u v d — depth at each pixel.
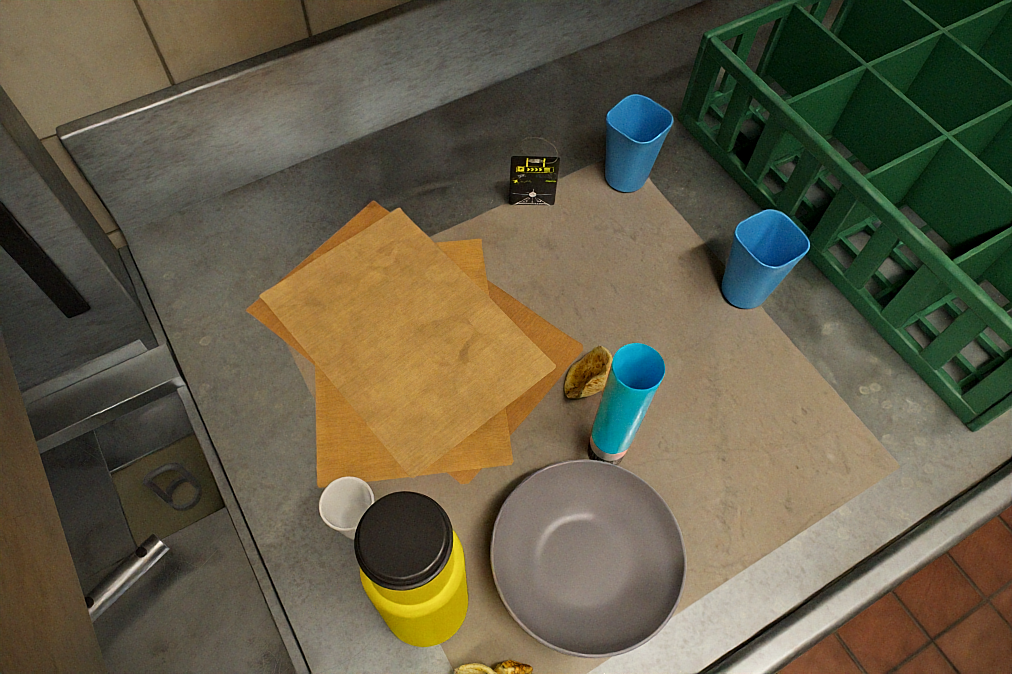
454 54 0.929
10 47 0.677
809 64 0.914
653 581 0.672
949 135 0.796
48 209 0.677
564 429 0.766
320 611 0.678
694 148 0.957
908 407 0.786
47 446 0.766
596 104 0.991
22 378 0.825
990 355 0.818
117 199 0.838
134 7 0.706
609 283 0.853
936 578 1.569
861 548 0.714
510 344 0.809
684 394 0.788
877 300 0.839
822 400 0.787
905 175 0.819
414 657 0.660
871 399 0.790
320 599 0.683
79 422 0.763
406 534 0.473
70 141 0.755
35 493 0.276
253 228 0.883
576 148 0.953
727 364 0.806
